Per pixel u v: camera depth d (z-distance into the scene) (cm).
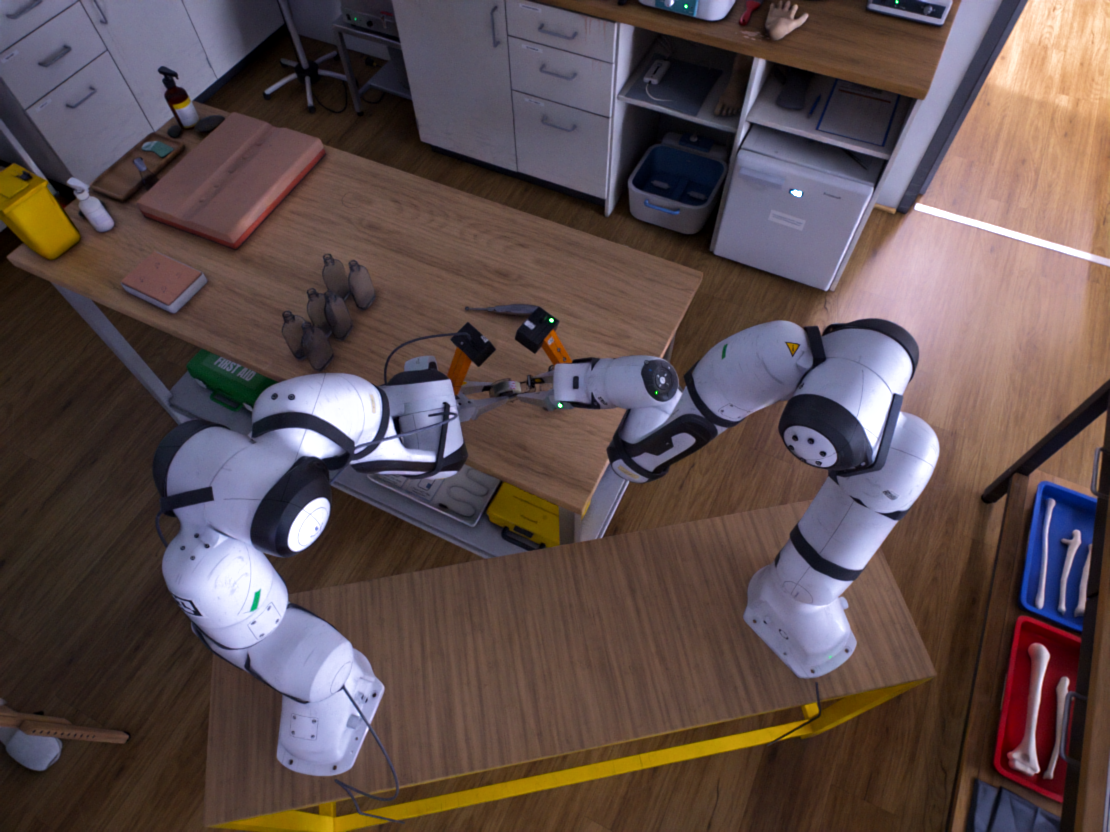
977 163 326.6
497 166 324.9
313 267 177.4
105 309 289.1
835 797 195.5
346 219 185.9
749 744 190.0
